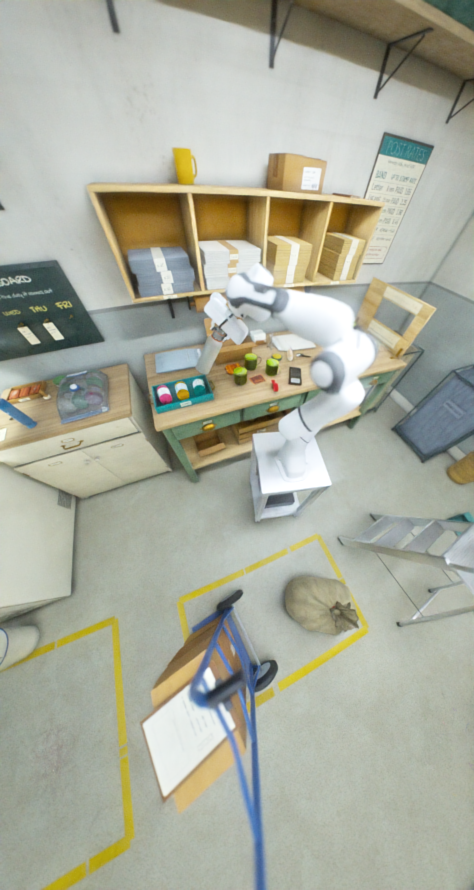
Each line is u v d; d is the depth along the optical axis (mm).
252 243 1032
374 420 2374
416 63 763
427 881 757
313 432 849
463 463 1824
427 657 1205
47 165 666
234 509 1698
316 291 1507
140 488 1751
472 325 1655
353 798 888
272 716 1042
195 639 1033
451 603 1376
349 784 913
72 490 1465
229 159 824
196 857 776
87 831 794
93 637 1182
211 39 586
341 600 1025
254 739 626
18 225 746
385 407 2516
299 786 905
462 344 1763
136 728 986
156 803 853
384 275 1603
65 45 513
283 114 770
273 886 744
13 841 761
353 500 1796
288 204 1014
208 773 581
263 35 610
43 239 803
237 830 823
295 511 1578
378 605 1359
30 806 818
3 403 885
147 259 827
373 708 1072
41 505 1276
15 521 1072
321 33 641
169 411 1094
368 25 627
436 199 1255
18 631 1060
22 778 860
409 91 825
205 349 879
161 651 1170
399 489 1879
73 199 752
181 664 760
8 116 565
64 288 946
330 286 1514
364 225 1088
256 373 1320
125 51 554
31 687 1037
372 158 981
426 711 1068
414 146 989
